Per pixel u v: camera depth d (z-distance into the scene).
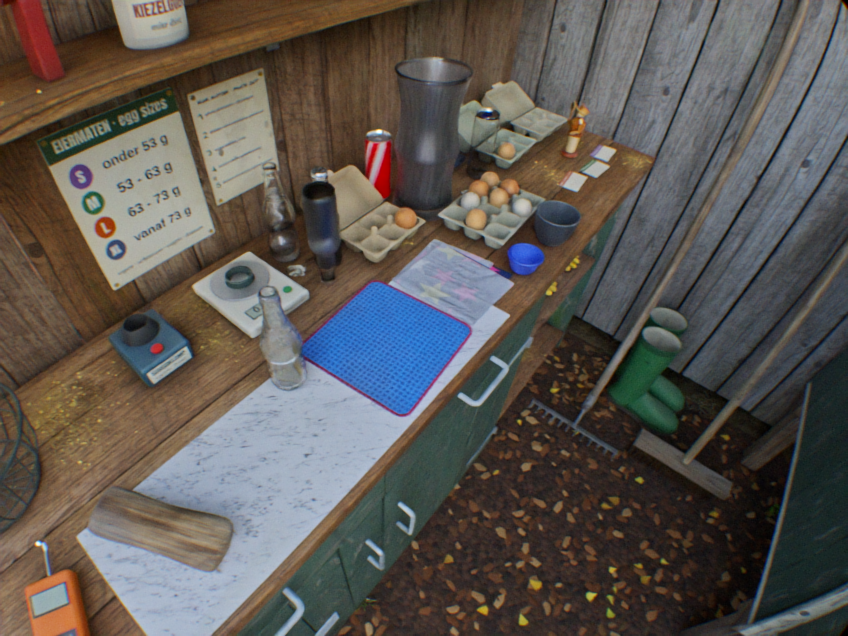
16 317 0.637
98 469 0.600
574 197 1.094
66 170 0.596
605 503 1.471
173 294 0.829
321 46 0.838
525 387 1.777
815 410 1.178
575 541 1.390
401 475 0.784
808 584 0.760
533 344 1.783
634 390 1.618
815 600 0.686
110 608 0.486
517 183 1.123
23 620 0.460
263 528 0.561
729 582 1.298
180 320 0.788
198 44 0.483
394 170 1.143
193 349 0.747
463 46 1.188
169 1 0.454
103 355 0.730
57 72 0.415
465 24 1.146
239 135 0.798
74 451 0.615
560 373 1.823
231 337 0.767
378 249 0.925
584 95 1.420
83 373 0.704
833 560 0.727
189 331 0.772
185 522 0.518
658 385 1.697
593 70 1.357
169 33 0.473
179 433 0.644
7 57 0.468
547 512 1.454
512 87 1.376
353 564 0.852
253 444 0.636
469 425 1.067
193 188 0.779
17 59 0.476
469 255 0.928
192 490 0.588
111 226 0.693
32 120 0.379
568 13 1.301
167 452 0.624
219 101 0.733
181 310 0.803
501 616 1.246
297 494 0.592
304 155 0.950
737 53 1.082
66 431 0.634
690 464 1.459
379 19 0.913
